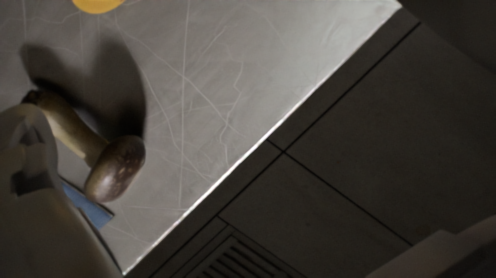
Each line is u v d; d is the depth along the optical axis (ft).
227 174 1.542
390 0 1.328
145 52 1.446
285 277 5.721
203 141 1.515
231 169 1.535
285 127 5.148
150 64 1.456
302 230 5.503
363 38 1.368
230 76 1.442
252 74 1.433
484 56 0.463
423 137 5.024
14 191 0.856
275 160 5.280
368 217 5.369
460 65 4.760
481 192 5.142
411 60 4.796
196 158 1.535
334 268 5.613
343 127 5.082
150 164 1.558
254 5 1.371
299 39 1.388
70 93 1.512
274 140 5.205
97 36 1.446
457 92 4.844
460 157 5.048
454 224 5.289
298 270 5.671
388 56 4.808
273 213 5.475
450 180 5.138
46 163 0.895
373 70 4.867
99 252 0.716
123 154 1.440
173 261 5.813
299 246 5.571
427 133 5.007
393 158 5.129
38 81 1.511
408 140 5.051
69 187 1.610
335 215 5.403
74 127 1.485
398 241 5.422
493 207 5.181
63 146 1.571
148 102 1.494
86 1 1.322
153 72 1.463
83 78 1.492
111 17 1.424
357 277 5.619
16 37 1.474
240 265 5.744
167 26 1.415
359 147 5.131
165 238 5.725
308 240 5.535
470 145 4.997
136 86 1.482
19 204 0.778
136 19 1.418
